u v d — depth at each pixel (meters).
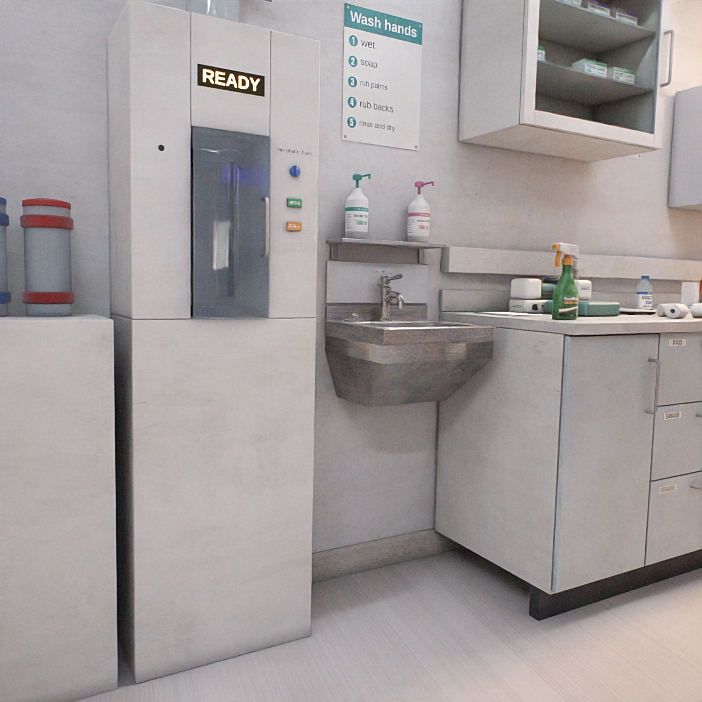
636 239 2.832
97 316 1.612
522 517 2.000
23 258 1.667
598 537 1.963
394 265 2.212
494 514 2.110
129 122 1.485
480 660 1.741
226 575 1.697
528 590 2.148
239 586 1.718
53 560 1.486
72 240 1.720
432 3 2.207
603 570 1.989
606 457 1.948
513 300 2.349
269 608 1.768
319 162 2.053
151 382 1.557
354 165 2.115
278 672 1.668
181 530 1.626
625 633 1.894
